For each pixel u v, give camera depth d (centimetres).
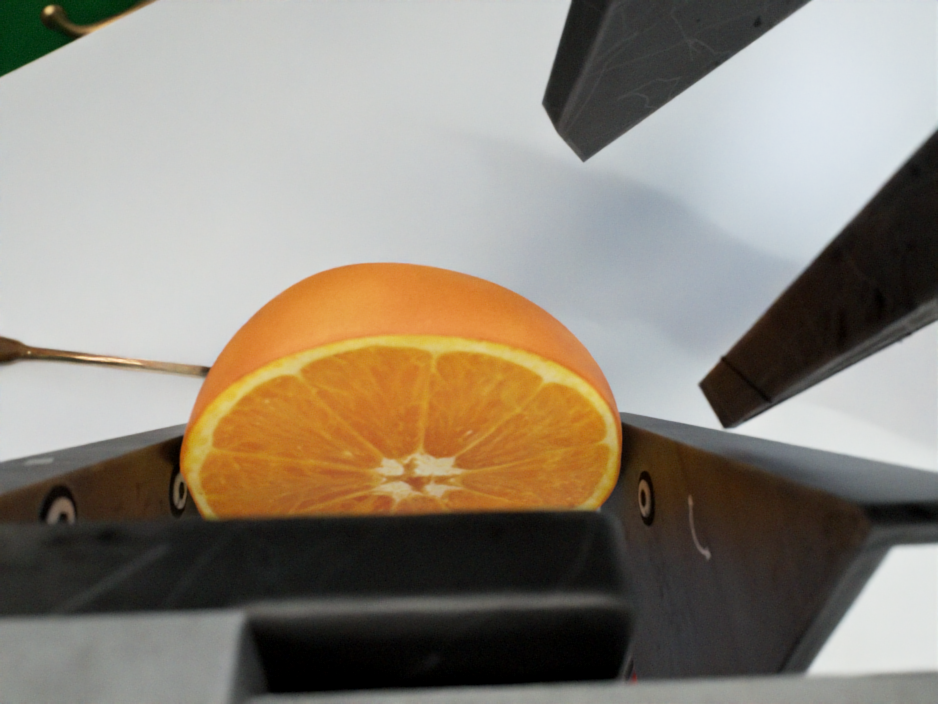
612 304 37.6
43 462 8.8
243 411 10.9
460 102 44.0
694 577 9.6
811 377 7.9
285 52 46.5
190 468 11.7
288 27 47.5
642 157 41.7
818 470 7.6
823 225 39.2
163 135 43.9
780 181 40.5
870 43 44.8
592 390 11.2
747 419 9.7
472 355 10.4
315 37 47.0
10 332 38.3
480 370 10.6
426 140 42.8
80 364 36.3
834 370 8.5
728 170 41.0
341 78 45.3
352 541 5.0
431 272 11.3
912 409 34.5
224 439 11.3
